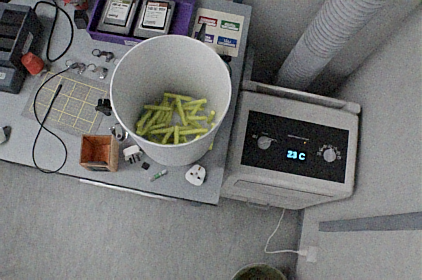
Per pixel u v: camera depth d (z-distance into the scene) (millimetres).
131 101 912
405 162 971
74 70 1058
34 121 1011
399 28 1134
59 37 1082
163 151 767
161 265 1782
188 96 1058
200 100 996
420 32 994
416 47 1008
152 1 1093
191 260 1799
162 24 1075
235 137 1211
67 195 1834
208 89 943
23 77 1026
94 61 1070
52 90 1034
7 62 939
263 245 1842
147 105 1006
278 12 1228
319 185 1186
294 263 1760
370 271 1032
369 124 1260
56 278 1724
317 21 1070
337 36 1041
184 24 1117
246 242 1841
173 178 999
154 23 1074
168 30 1080
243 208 1884
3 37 963
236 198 1782
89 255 1767
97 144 1000
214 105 966
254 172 1182
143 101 994
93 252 1773
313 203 1500
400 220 886
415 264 819
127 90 858
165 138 962
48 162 984
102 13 1080
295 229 1874
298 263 1735
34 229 1776
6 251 1735
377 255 1014
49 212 1805
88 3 1119
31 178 1841
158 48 817
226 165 1233
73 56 1069
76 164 989
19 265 1723
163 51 834
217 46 1108
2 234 1755
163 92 1032
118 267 1764
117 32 1066
